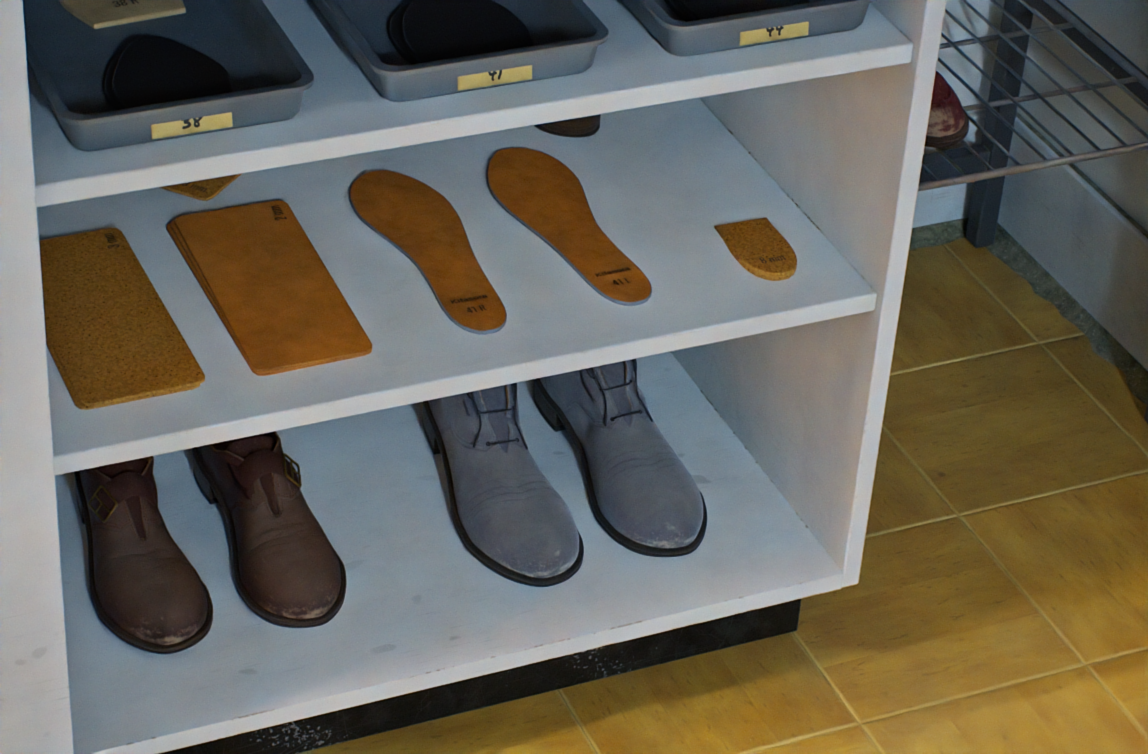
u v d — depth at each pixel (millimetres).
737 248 2347
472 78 2057
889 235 2277
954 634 2604
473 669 2359
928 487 2790
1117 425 2899
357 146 2016
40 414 1999
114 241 2299
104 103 2017
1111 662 2584
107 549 2376
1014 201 3151
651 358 2742
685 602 2435
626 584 2451
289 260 2292
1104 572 2694
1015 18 2994
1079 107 3009
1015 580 2676
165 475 2540
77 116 1939
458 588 2433
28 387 1982
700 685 2523
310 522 2423
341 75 2080
